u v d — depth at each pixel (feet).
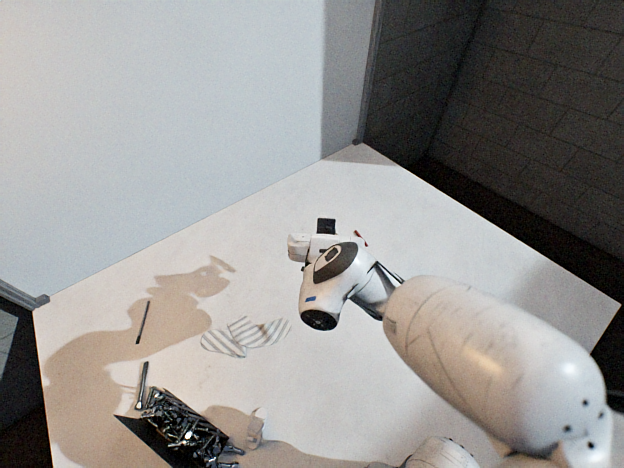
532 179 7.098
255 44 3.006
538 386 0.578
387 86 5.710
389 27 4.762
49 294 3.340
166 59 2.597
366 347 2.894
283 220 4.033
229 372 2.775
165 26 2.442
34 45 2.045
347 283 1.593
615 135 5.537
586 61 5.338
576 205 6.642
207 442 2.317
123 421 2.142
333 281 1.616
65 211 2.876
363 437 2.421
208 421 2.495
